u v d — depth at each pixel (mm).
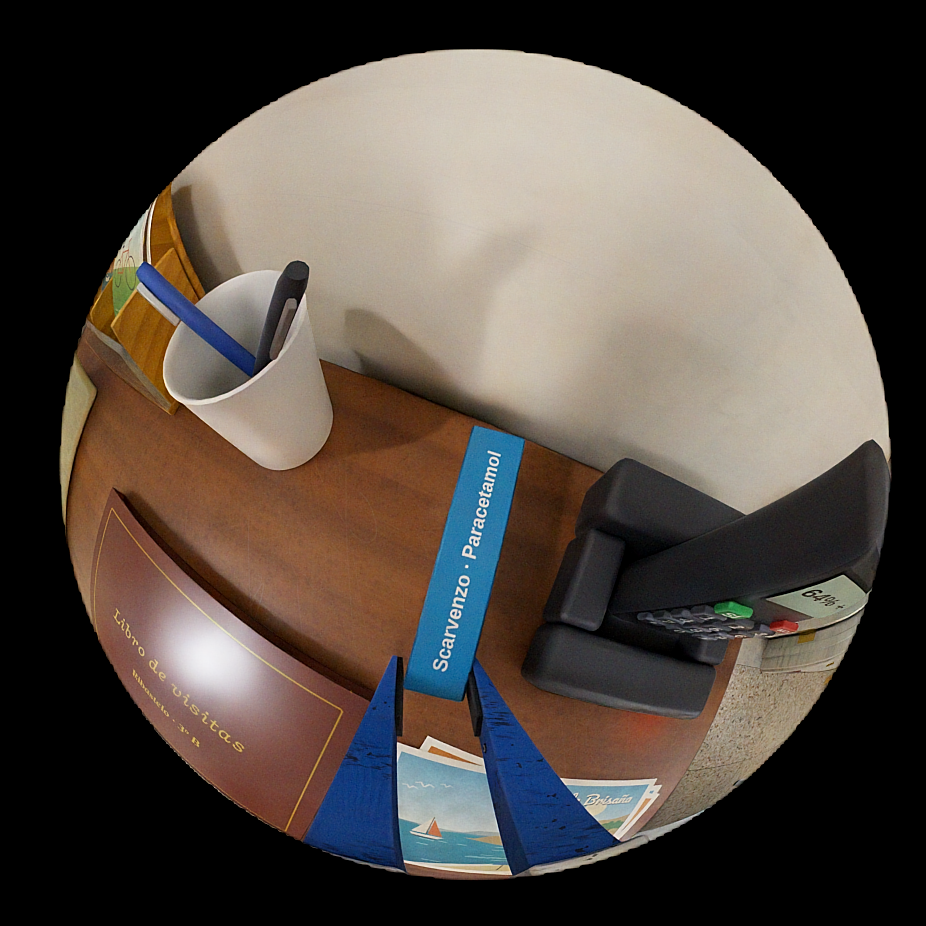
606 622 170
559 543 193
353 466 199
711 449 171
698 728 155
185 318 122
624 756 150
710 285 100
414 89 68
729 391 134
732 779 673
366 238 141
